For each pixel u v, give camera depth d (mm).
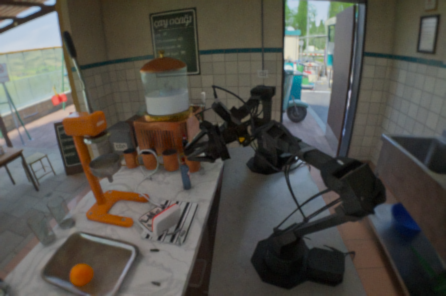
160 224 630
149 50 2505
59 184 2600
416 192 1031
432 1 1275
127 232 719
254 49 2328
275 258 577
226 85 2555
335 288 530
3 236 1665
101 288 507
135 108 2873
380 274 1287
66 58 2074
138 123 1194
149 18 2331
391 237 1363
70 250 621
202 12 2233
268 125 543
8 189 2454
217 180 1025
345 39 2484
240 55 2381
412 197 1064
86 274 523
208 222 1312
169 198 899
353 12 2115
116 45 2530
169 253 639
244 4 2133
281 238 548
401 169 1201
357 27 2150
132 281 541
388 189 2167
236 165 1227
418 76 1639
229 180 1094
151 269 582
